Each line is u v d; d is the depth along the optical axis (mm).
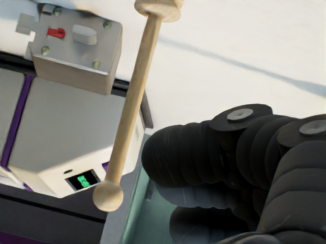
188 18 433
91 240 1848
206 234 196
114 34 464
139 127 636
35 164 573
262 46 445
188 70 518
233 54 469
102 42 463
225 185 182
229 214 196
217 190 183
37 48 460
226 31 438
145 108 621
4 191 1883
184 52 487
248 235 114
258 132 155
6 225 1865
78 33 447
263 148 153
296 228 119
